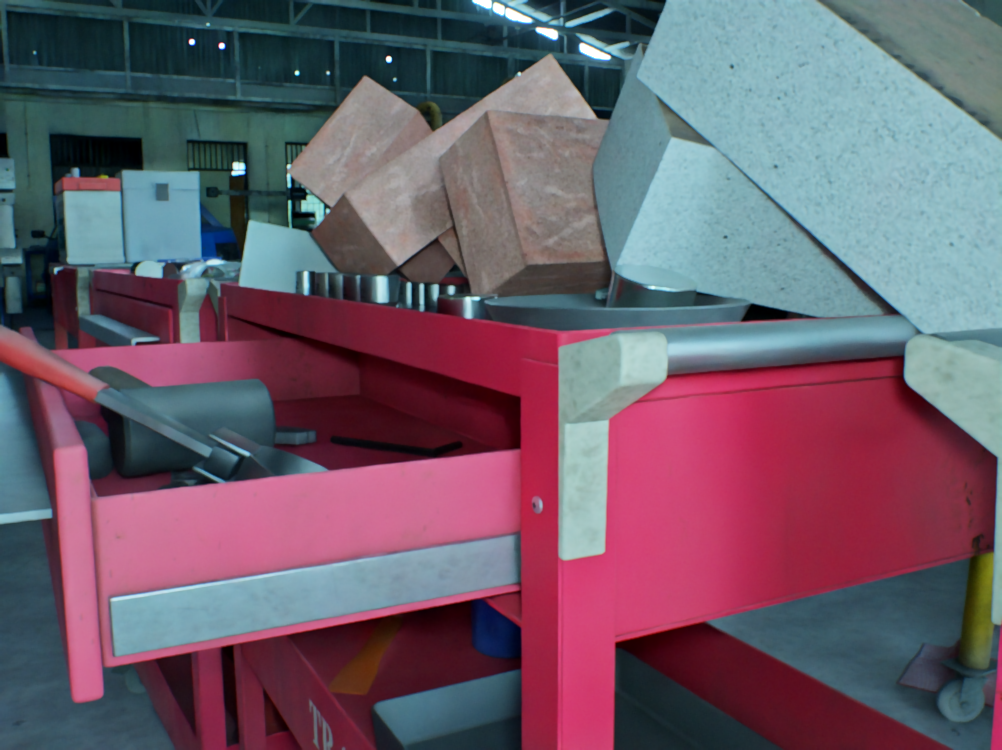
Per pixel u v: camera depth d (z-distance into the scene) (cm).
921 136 40.9
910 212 42.3
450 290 78.7
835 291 56.4
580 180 68.9
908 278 43.2
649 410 43.1
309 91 1513.7
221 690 120.1
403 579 42.4
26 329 87.9
